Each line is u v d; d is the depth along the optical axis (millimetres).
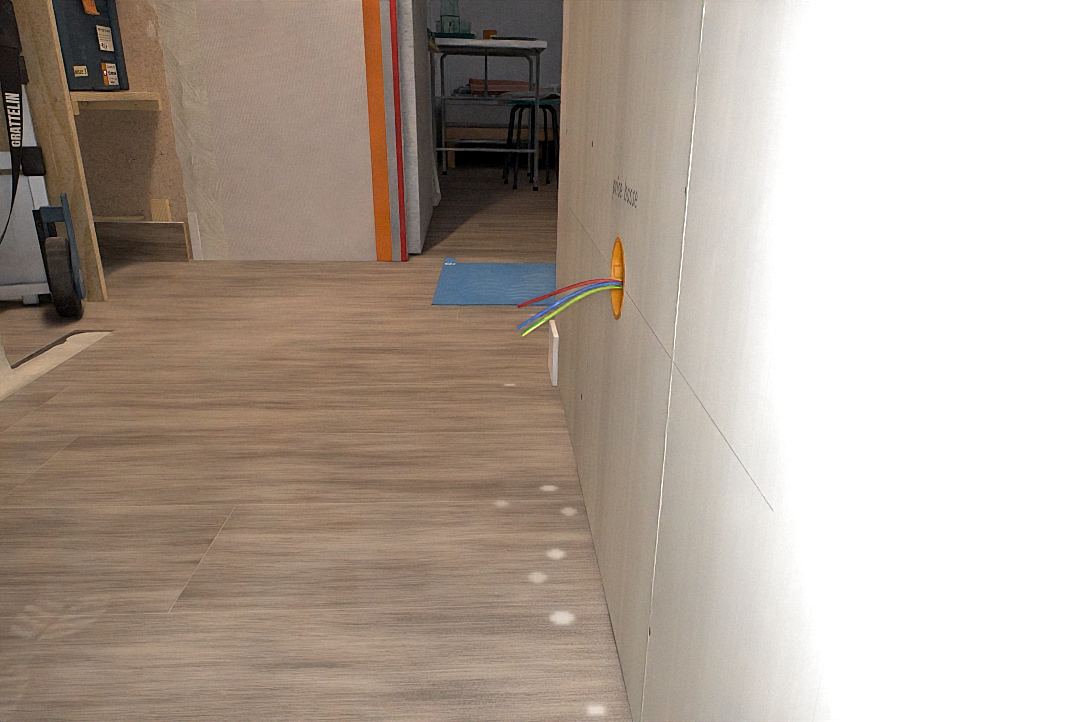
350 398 1183
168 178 2031
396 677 621
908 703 190
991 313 158
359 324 1560
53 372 1259
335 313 1632
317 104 1991
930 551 180
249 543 799
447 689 610
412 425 1092
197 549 787
